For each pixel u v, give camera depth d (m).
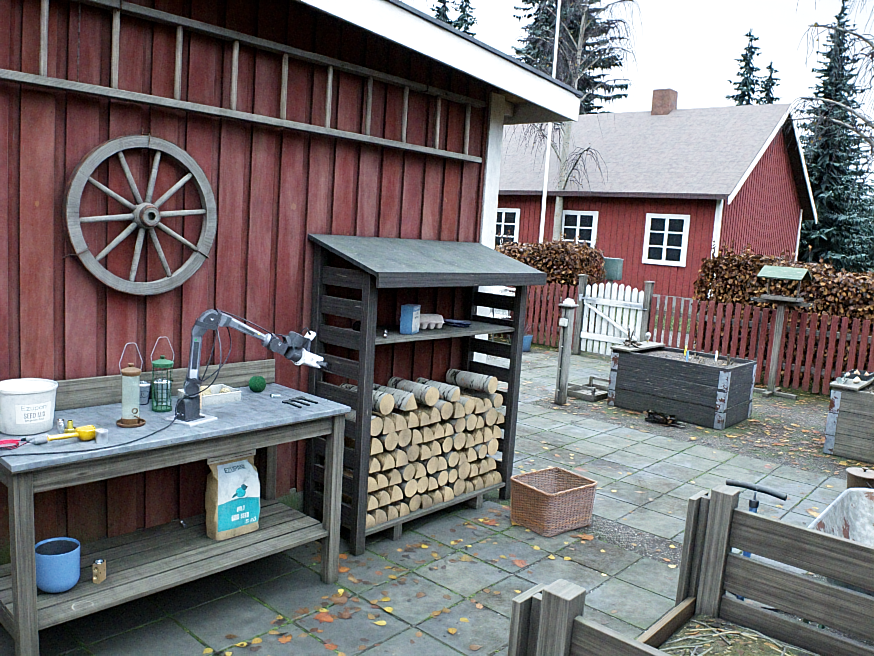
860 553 1.916
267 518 3.364
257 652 2.723
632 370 7.237
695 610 2.218
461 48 3.788
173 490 3.305
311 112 3.588
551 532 4.002
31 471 2.249
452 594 3.287
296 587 3.250
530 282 4.245
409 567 3.526
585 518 4.178
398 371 4.300
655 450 5.858
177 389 3.205
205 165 3.191
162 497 3.247
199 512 3.403
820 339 8.437
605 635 1.412
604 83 20.350
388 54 3.918
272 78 3.385
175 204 3.111
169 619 2.901
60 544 2.634
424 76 4.133
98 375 2.973
